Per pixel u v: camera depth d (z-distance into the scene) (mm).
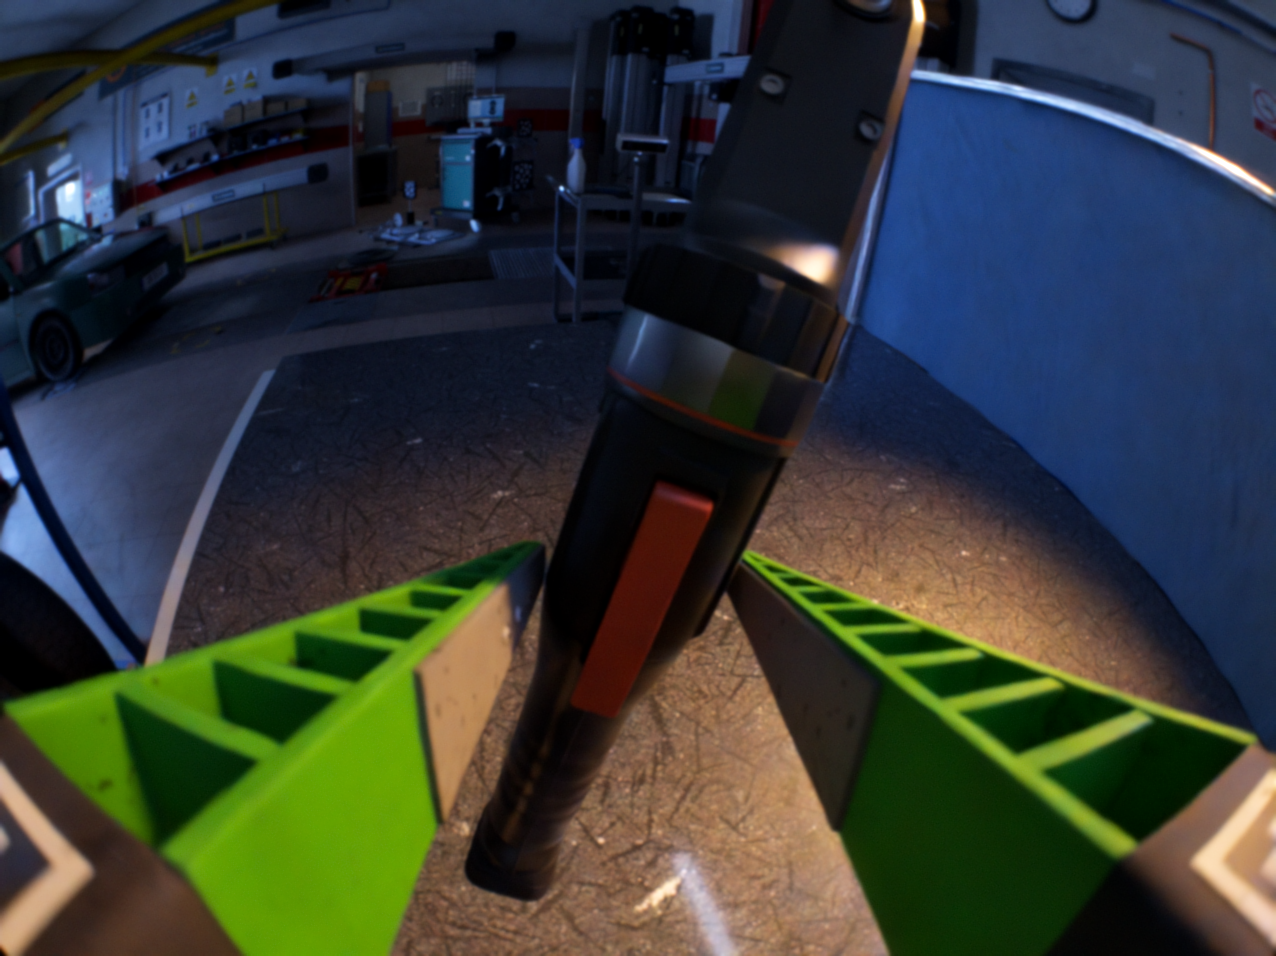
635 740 383
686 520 78
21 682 440
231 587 436
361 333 2789
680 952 244
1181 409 483
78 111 2307
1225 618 391
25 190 2299
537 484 625
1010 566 569
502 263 4013
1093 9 979
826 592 75
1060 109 540
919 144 894
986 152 737
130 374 2316
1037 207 677
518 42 4738
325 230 5353
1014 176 698
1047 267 693
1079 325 657
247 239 4602
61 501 1347
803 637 60
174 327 2933
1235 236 301
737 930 258
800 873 293
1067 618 495
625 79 5030
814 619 60
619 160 5416
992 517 648
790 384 75
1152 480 551
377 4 3786
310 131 4504
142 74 2705
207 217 4503
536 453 674
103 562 1194
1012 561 576
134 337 2950
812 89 69
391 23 4031
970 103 727
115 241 2461
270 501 547
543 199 6145
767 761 372
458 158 4670
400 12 3975
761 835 320
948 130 810
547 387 814
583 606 89
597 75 5302
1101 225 557
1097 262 588
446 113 7552
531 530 563
